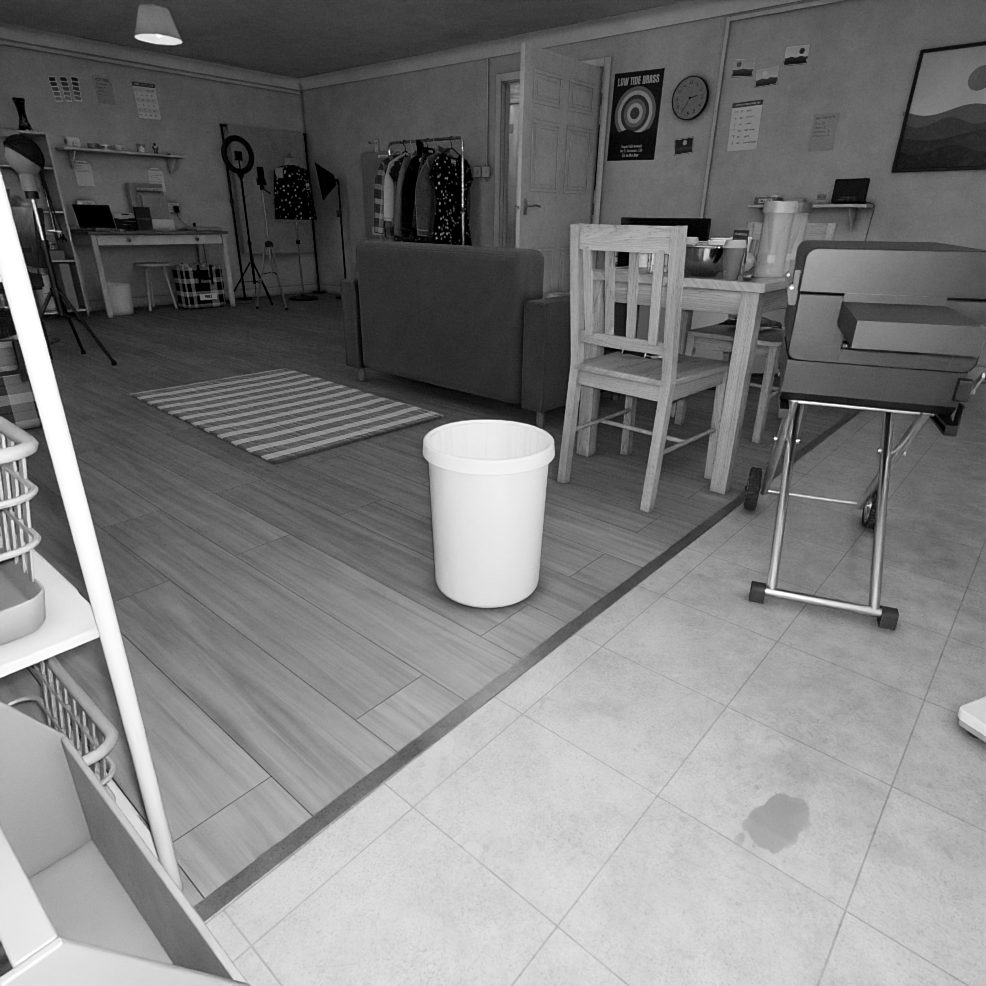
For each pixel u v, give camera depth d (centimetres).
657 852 105.4
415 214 592.7
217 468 258.6
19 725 62.9
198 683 141.3
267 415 324.4
